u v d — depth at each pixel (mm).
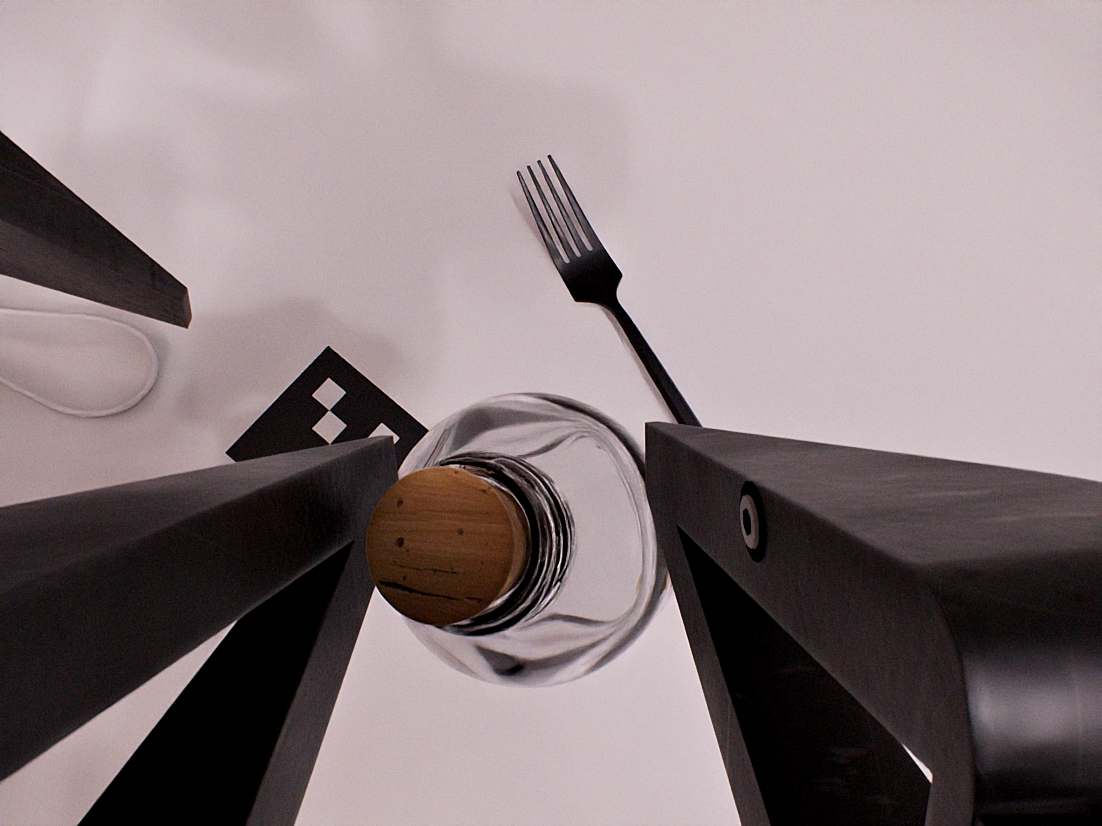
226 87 458
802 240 431
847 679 54
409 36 464
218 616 71
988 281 424
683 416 398
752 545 69
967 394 410
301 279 430
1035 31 459
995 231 431
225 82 459
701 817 365
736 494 75
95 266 93
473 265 430
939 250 429
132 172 446
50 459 409
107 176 446
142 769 80
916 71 454
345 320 424
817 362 415
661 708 377
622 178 441
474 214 437
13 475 407
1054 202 434
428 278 429
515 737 375
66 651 53
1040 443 403
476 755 373
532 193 440
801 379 413
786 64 456
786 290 424
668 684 379
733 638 88
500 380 415
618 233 433
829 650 56
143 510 69
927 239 430
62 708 52
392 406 412
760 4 466
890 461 73
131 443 410
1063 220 432
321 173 444
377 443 110
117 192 443
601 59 459
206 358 420
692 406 410
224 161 447
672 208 436
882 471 69
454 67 459
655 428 108
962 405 409
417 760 373
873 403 409
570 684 380
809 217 434
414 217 437
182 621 66
